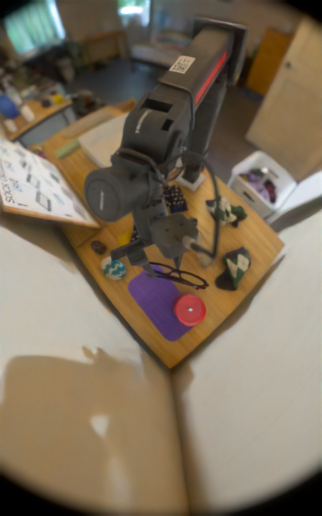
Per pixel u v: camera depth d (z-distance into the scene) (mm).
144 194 180
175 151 172
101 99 1982
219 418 172
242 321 392
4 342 104
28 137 830
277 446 83
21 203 257
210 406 207
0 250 181
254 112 1903
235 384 218
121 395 183
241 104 1964
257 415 136
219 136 1661
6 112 527
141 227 234
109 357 246
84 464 65
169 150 166
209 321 426
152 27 2383
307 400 106
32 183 340
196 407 225
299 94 849
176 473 102
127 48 2388
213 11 1424
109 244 493
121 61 2668
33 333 146
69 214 391
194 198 541
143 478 79
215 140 1635
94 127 651
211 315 431
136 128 152
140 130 152
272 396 147
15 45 1353
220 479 81
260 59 1590
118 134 643
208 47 124
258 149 1618
